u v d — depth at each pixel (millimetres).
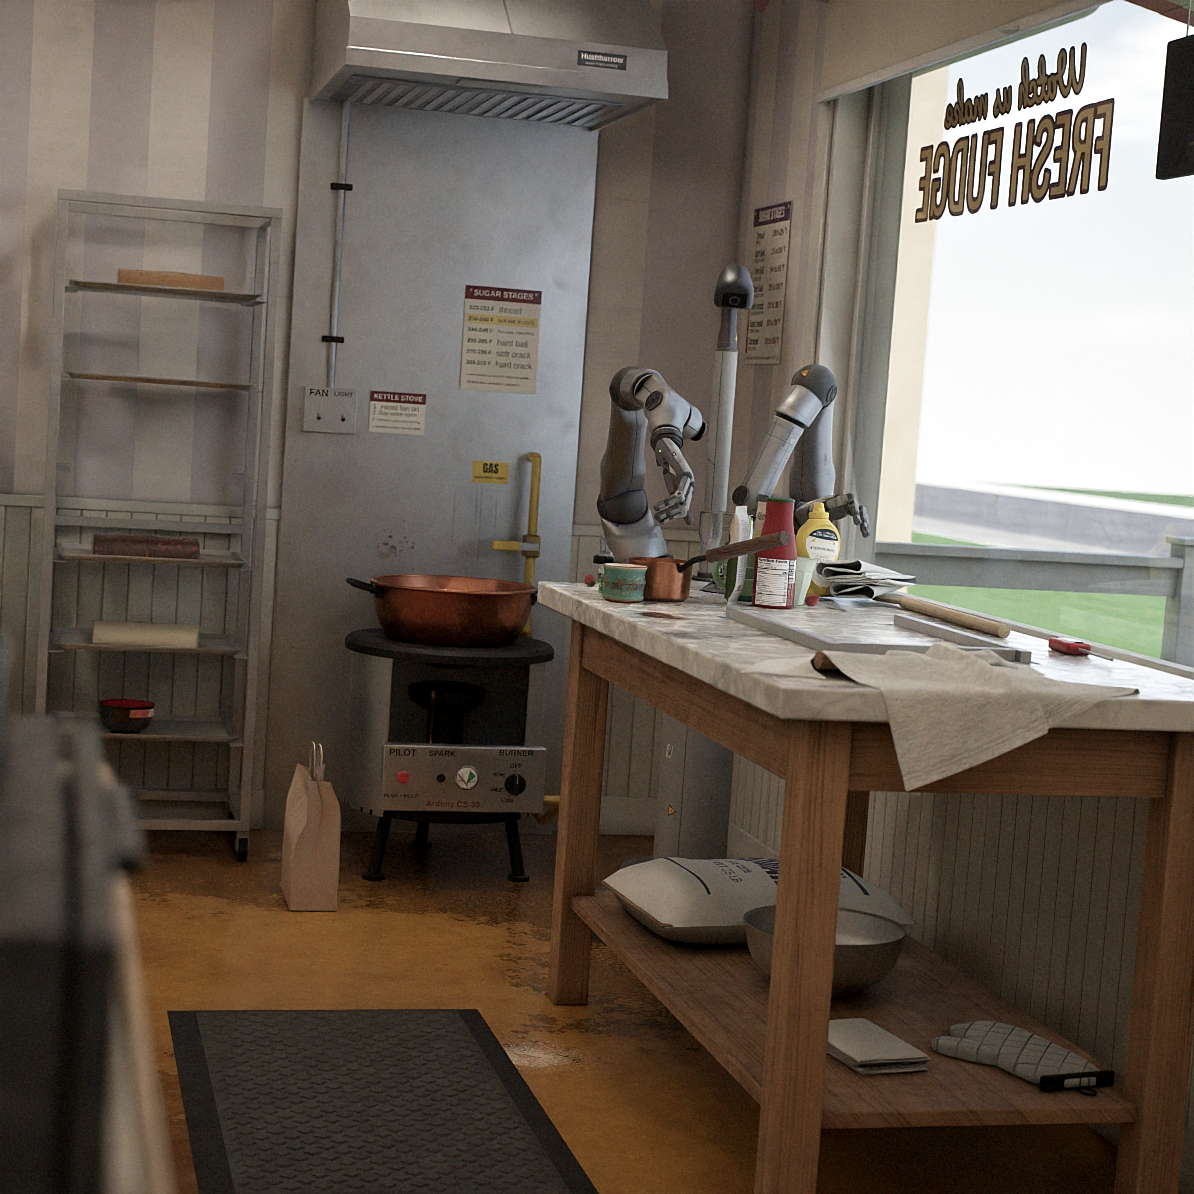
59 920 646
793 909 2951
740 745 3228
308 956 4505
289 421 5659
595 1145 3470
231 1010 4071
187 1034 3888
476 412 5781
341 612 5745
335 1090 3618
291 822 4979
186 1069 3699
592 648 4123
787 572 4013
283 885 5007
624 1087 3777
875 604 4274
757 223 5747
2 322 5471
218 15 5525
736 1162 3435
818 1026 2978
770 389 5597
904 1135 3623
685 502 4148
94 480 5568
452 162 5696
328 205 5626
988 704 2918
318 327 5653
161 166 5528
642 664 3774
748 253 5825
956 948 4307
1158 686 3156
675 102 5848
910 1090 3141
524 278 5776
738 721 3242
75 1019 639
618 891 4074
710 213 5904
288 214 5621
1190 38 3653
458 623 5211
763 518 4221
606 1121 3590
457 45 4952
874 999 3627
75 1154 642
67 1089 650
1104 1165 3541
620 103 5284
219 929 4678
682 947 3891
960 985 3757
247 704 5286
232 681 5704
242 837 5337
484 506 5813
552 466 5848
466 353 5753
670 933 3846
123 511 5584
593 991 4384
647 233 5866
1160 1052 3116
